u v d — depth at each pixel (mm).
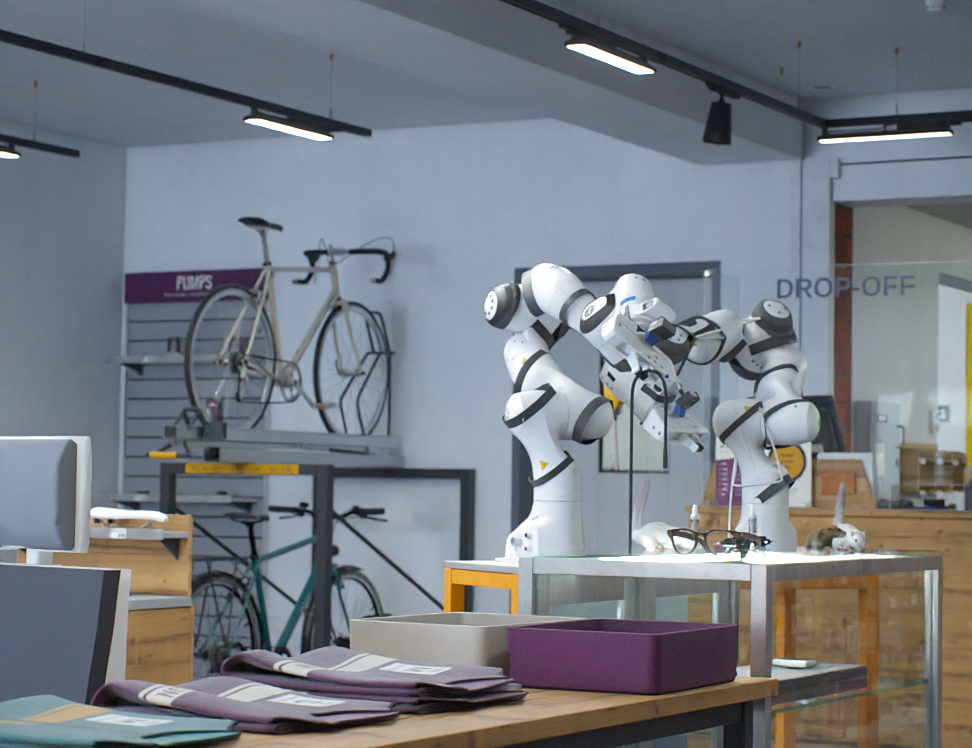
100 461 12159
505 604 11135
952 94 10208
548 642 3726
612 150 10997
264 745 2860
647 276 11056
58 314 11878
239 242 12004
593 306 5154
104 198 12218
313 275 11772
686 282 11020
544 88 8754
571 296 5323
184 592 7258
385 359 11372
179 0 8588
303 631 10731
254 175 11983
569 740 3408
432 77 8557
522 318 5477
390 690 3297
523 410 5243
